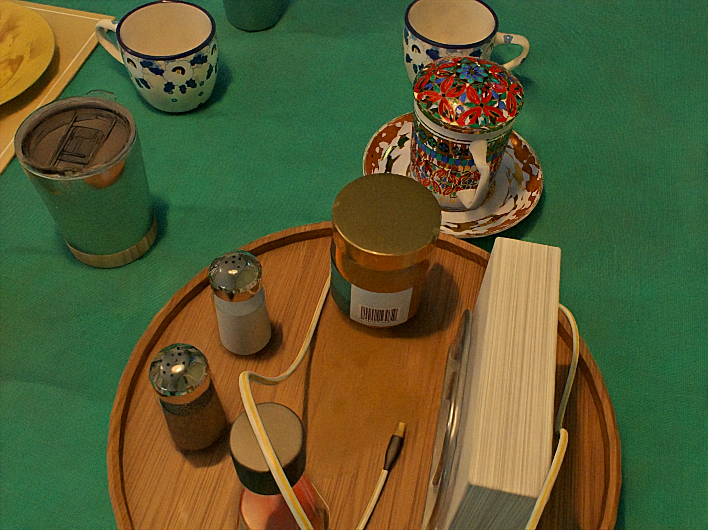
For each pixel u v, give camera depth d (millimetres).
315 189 629
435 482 433
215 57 654
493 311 369
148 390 474
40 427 486
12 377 508
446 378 483
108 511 454
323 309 518
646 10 816
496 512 335
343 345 500
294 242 555
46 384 506
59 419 490
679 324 549
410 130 662
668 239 602
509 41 665
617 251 599
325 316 515
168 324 505
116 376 511
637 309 563
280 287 529
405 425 459
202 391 399
